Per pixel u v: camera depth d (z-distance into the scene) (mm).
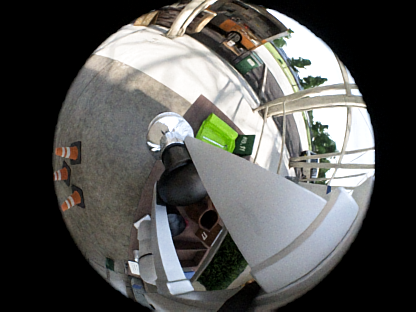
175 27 521
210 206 387
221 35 1567
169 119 148
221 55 1534
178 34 770
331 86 582
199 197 95
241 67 1728
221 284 618
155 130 143
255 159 1387
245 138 665
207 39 1276
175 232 290
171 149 108
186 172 72
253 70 2337
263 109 2216
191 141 74
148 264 127
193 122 520
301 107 1420
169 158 96
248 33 814
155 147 155
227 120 660
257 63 1437
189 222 509
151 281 76
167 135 138
